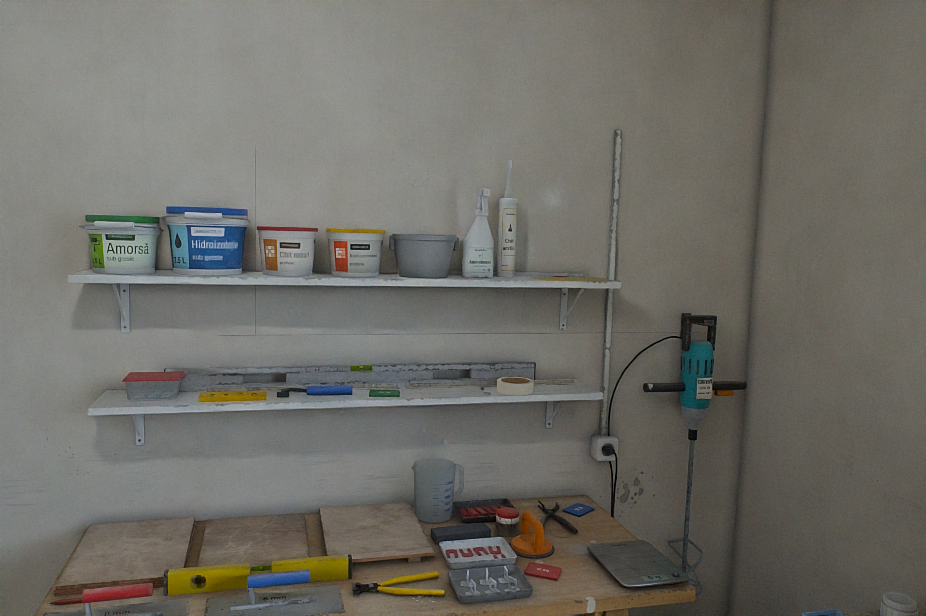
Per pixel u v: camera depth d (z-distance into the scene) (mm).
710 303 2284
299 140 1922
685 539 2259
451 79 2004
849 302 1927
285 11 1878
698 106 2199
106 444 1886
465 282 1860
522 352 2145
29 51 1744
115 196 1826
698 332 2285
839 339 1960
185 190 1865
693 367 2169
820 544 2026
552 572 1706
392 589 1588
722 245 2272
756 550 2292
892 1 1796
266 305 1947
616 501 2279
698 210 2238
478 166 2050
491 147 2053
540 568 1724
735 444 2365
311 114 1922
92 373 1858
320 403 1822
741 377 2342
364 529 1863
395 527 1881
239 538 1815
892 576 1792
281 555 1729
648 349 2248
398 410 2070
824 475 2012
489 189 2065
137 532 1813
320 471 2034
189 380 1877
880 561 1827
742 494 2361
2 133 1749
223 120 1869
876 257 1841
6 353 1804
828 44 2002
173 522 1880
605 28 2098
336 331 2002
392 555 1720
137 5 1791
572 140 2111
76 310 1833
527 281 1901
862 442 1883
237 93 1871
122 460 1900
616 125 2140
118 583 1569
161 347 1893
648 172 2182
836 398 1970
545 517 2012
